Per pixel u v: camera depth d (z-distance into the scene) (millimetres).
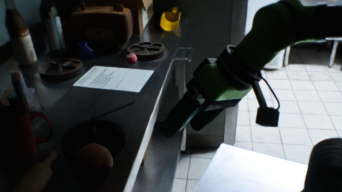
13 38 994
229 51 460
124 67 1065
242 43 439
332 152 479
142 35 1341
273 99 2644
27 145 656
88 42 1203
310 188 483
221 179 799
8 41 1126
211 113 545
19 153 649
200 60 1798
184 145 2023
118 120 792
